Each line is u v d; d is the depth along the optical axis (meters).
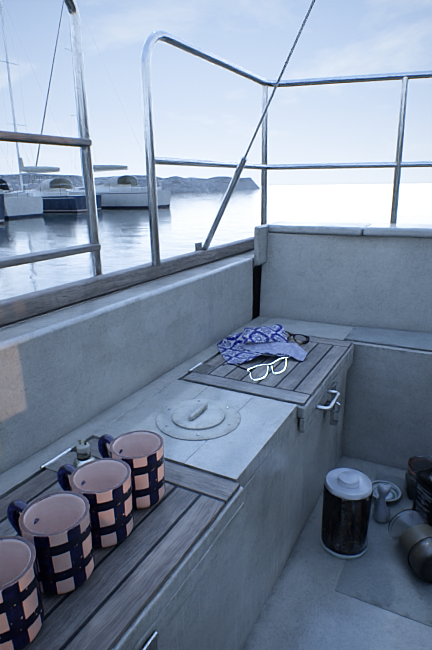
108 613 0.544
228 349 1.410
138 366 1.143
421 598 1.036
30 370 0.852
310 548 1.191
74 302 1.045
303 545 1.202
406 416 1.457
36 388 0.869
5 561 0.534
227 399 1.093
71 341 0.934
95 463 0.677
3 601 0.463
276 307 1.749
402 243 1.536
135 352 1.125
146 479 0.698
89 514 0.575
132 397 1.113
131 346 1.108
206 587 0.742
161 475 0.721
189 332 1.339
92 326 0.982
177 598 0.619
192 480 0.792
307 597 1.048
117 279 1.164
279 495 1.027
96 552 0.638
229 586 0.830
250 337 1.409
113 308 1.037
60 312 0.985
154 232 1.237
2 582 0.539
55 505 0.607
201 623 0.742
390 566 1.126
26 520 0.570
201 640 0.751
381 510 1.265
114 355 1.057
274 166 1.841
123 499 0.630
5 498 0.752
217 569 0.772
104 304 1.045
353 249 1.602
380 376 1.463
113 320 1.039
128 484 0.637
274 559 1.055
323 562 1.146
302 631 0.967
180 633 0.680
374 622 0.983
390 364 1.438
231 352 1.384
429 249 1.507
